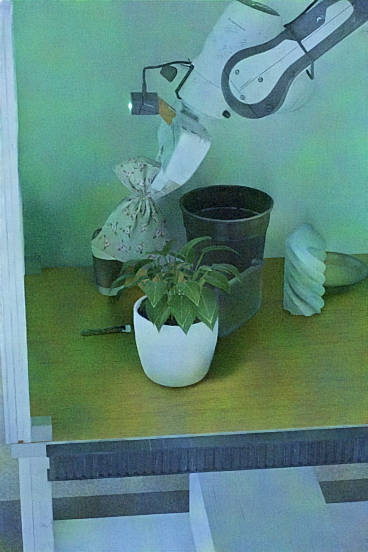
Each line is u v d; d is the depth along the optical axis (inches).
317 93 100.18
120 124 99.47
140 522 109.43
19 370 80.15
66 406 85.58
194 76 85.93
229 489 101.57
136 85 98.45
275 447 82.58
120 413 84.88
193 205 100.04
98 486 116.99
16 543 118.37
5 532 117.80
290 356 91.35
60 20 95.96
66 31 96.32
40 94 97.93
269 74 80.57
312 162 102.28
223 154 101.26
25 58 96.77
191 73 86.18
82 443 82.06
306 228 94.81
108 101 98.69
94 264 98.48
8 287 77.69
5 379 79.98
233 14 84.49
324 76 99.72
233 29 84.42
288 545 95.54
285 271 96.22
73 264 103.43
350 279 101.32
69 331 94.34
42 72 97.31
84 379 88.55
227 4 96.82
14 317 78.77
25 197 100.89
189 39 97.53
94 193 101.36
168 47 97.59
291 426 83.62
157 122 99.72
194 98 85.99
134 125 99.62
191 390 87.39
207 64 85.54
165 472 82.29
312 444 82.64
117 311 97.01
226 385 87.96
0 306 78.10
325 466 118.76
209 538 97.21
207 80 85.56
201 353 86.52
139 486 117.45
